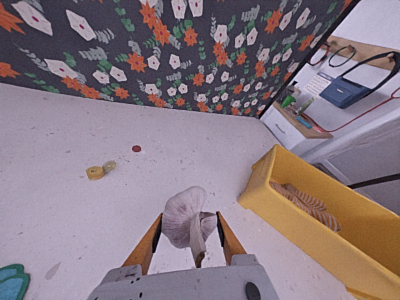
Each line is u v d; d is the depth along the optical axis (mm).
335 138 1188
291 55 625
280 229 397
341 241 291
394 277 281
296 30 545
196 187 127
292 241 400
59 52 385
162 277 59
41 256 238
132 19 371
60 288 226
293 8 485
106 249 260
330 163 2417
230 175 493
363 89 965
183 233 105
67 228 263
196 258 76
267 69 637
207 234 114
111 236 273
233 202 423
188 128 582
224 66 550
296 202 434
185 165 448
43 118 384
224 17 429
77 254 248
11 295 214
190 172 437
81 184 311
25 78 412
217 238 339
